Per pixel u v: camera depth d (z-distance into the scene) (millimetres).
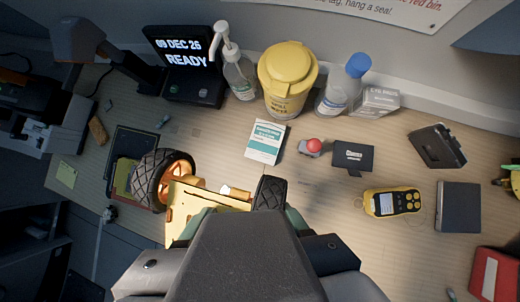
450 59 223
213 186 377
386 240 328
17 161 895
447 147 265
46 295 1157
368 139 360
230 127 392
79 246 1290
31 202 986
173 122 408
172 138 402
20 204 921
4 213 1124
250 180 372
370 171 334
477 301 288
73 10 282
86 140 431
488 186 317
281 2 216
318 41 280
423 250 316
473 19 160
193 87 378
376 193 308
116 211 392
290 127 379
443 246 312
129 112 426
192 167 157
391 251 324
